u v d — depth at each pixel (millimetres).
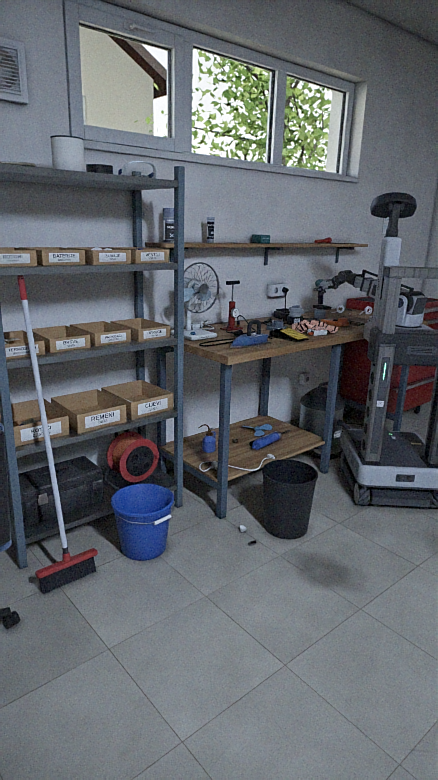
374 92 3566
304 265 3553
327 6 3097
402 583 2239
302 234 3462
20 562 2247
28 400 2509
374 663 1820
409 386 3907
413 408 4371
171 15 2504
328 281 3220
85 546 2431
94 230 2506
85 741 1517
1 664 1772
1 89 2059
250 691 1696
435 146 4216
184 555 2386
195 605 2074
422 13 3325
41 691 1674
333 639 1922
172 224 2648
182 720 1590
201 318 3081
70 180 2086
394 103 3736
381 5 3225
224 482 2635
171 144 2743
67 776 1420
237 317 2982
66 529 2364
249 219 3127
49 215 2349
